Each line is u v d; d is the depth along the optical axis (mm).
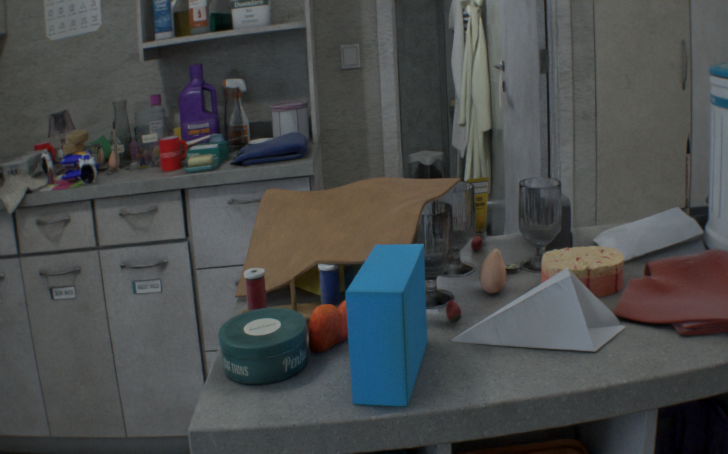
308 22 2547
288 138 2398
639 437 839
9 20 2748
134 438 2550
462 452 1058
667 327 902
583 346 867
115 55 2812
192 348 2416
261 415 791
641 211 3054
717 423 1056
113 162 2511
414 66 6246
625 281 1078
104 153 2706
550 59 2953
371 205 1151
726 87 1057
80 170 2282
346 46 2850
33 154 2711
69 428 2459
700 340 850
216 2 2796
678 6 2880
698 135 2999
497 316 921
